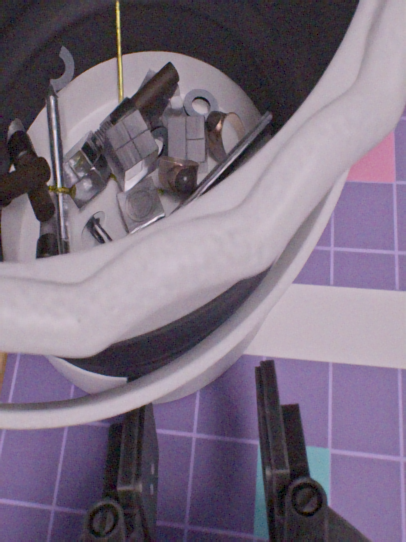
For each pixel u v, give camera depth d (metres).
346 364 0.301
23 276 0.135
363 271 0.317
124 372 0.267
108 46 0.340
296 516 0.176
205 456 0.294
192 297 0.163
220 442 0.295
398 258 0.317
